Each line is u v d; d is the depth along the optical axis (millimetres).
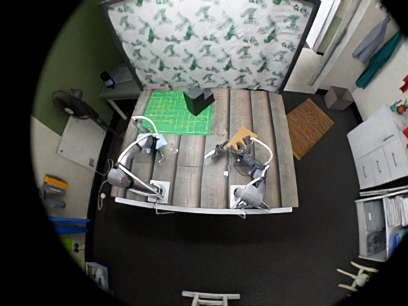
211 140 1131
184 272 1219
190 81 1290
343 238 1398
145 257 1246
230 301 1088
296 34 859
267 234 1453
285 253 1354
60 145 959
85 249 1024
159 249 1309
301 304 1039
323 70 2089
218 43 969
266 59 1085
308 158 1874
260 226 1492
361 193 1598
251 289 1162
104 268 999
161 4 689
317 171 1797
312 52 3055
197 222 1482
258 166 790
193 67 1149
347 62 1747
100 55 1433
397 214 928
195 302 909
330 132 2077
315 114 2206
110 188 1545
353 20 1263
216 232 1446
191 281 1178
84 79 1251
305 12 713
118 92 1489
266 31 867
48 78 766
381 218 1208
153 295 1039
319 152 1920
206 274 1228
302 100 2321
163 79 1258
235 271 1259
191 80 1277
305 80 2555
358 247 1321
